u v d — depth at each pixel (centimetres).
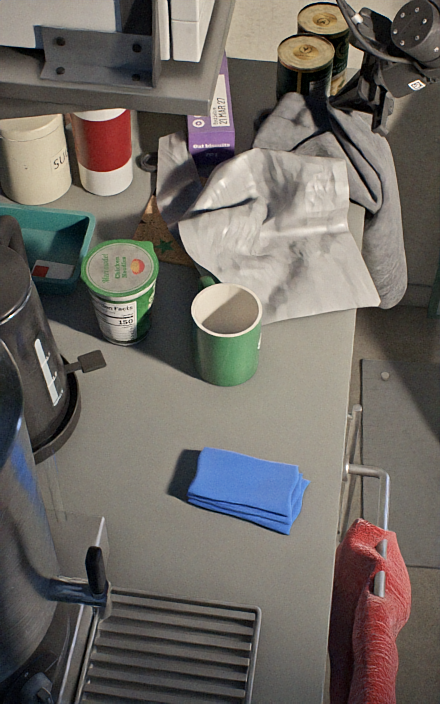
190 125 152.8
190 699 105.7
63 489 122.7
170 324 137.8
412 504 224.1
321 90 154.0
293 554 117.4
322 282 139.9
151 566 116.6
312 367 133.4
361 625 113.6
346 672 129.3
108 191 151.7
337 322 137.9
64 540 110.7
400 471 229.2
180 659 109.6
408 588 119.4
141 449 126.0
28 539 83.8
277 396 130.7
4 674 91.0
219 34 118.9
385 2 200.6
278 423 128.2
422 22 130.4
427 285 254.3
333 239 146.2
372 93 142.2
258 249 145.1
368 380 244.3
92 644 109.8
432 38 130.3
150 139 160.2
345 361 133.9
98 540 110.8
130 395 130.9
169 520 120.1
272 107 164.6
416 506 223.8
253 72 170.0
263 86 167.8
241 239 142.3
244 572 116.1
